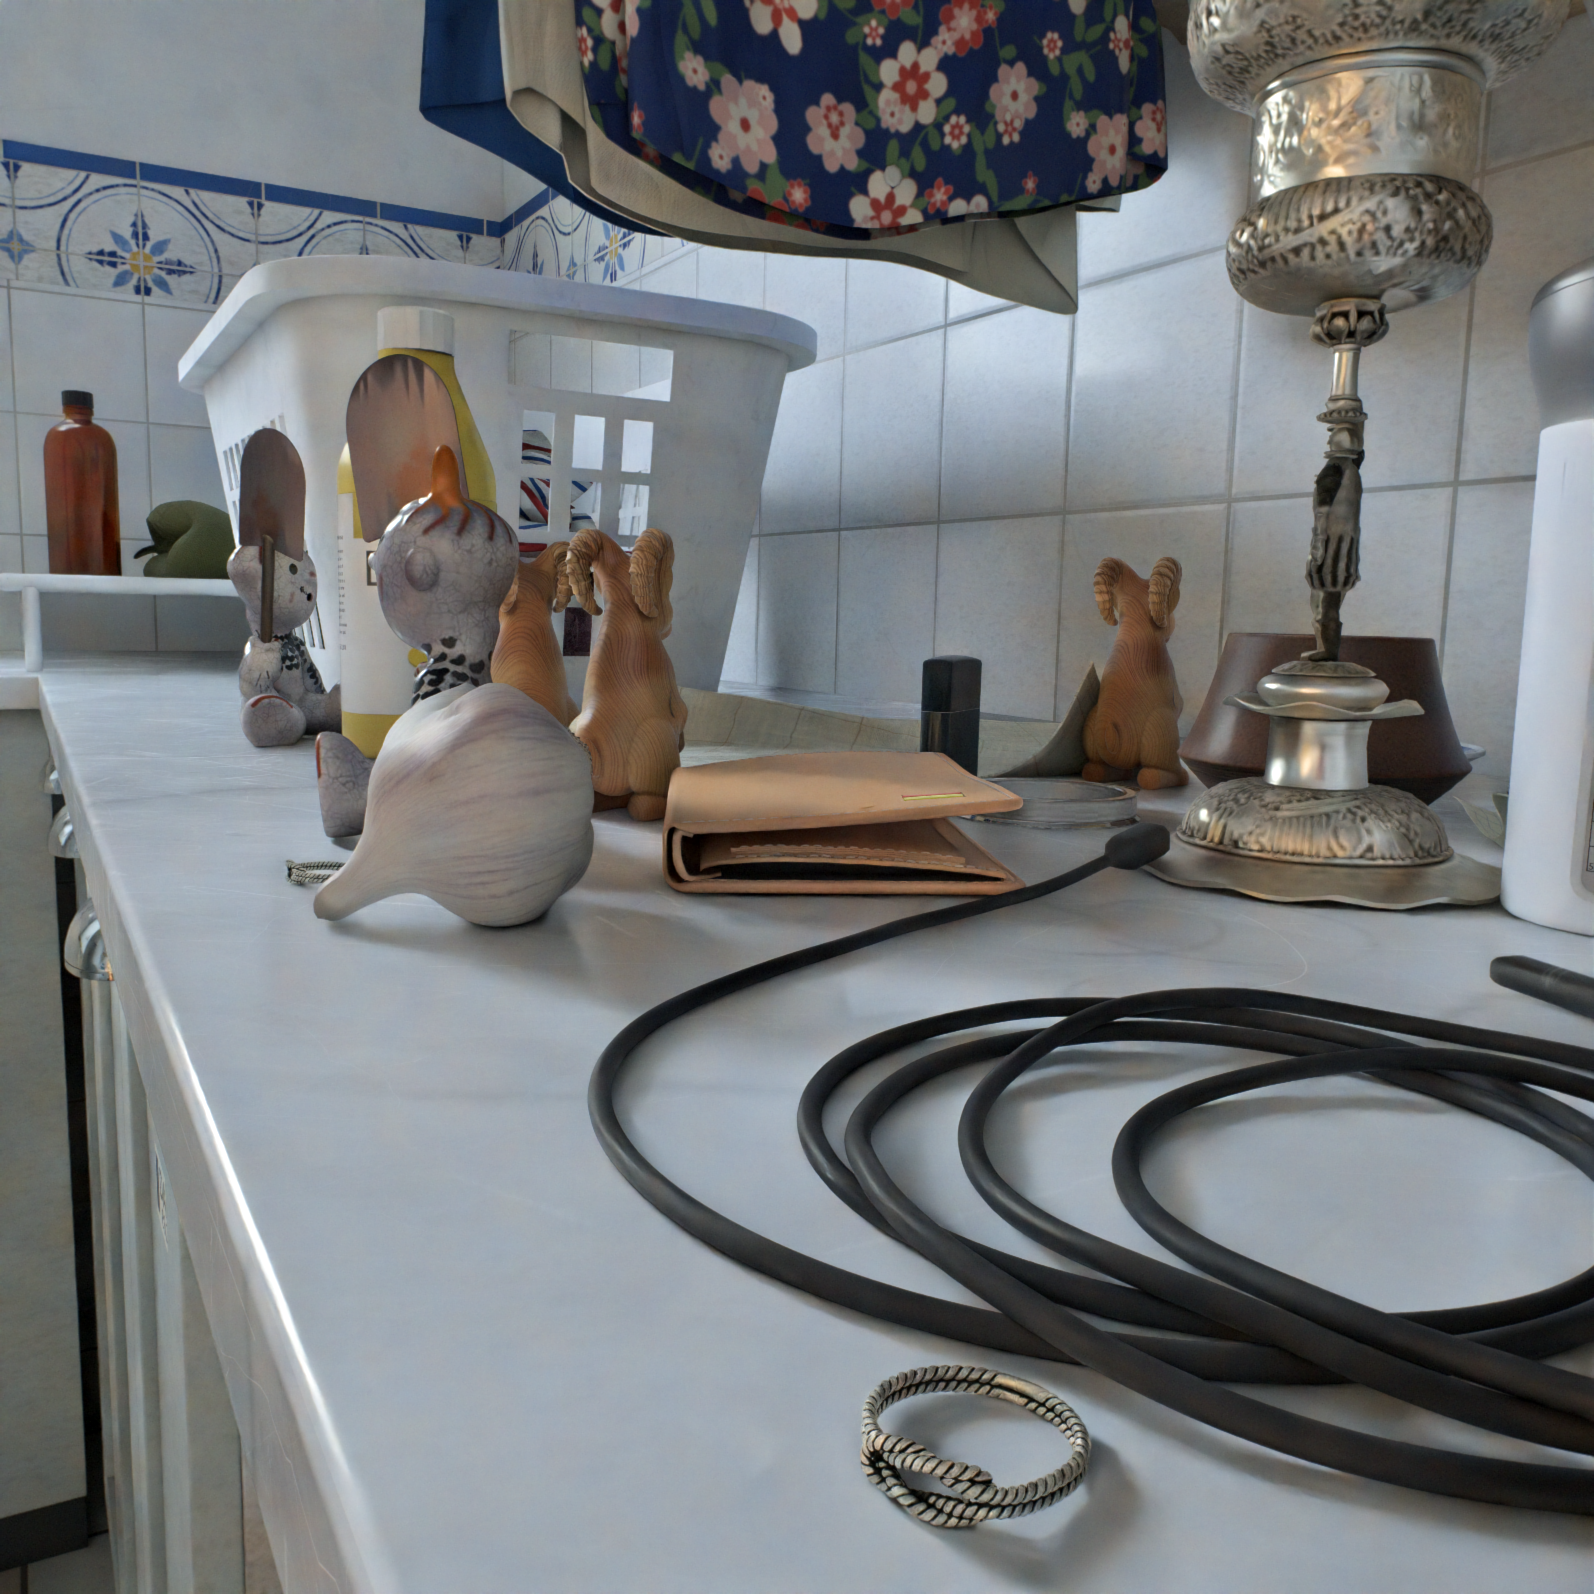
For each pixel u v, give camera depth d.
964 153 0.690
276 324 0.858
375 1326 0.138
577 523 1.115
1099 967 0.287
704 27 0.615
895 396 1.122
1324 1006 0.244
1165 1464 0.119
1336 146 0.353
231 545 1.442
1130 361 0.888
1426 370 0.705
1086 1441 0.118
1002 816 0.478
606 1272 0.151
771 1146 0.187
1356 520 0.387
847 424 1.188
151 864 0.373
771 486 1.310
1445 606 0.702
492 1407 0.125
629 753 0.462
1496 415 0.673
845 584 1.203
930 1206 0.170
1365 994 0.271
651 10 0.600
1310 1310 0.135
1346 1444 0.117
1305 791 0.383
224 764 0.600
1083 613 0.938
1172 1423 0.125
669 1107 0.201
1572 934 0.329
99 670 1.312
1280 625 0.793
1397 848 0.368
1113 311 0.899
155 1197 0.675
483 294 0.806
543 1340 0.137
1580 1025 0.254
